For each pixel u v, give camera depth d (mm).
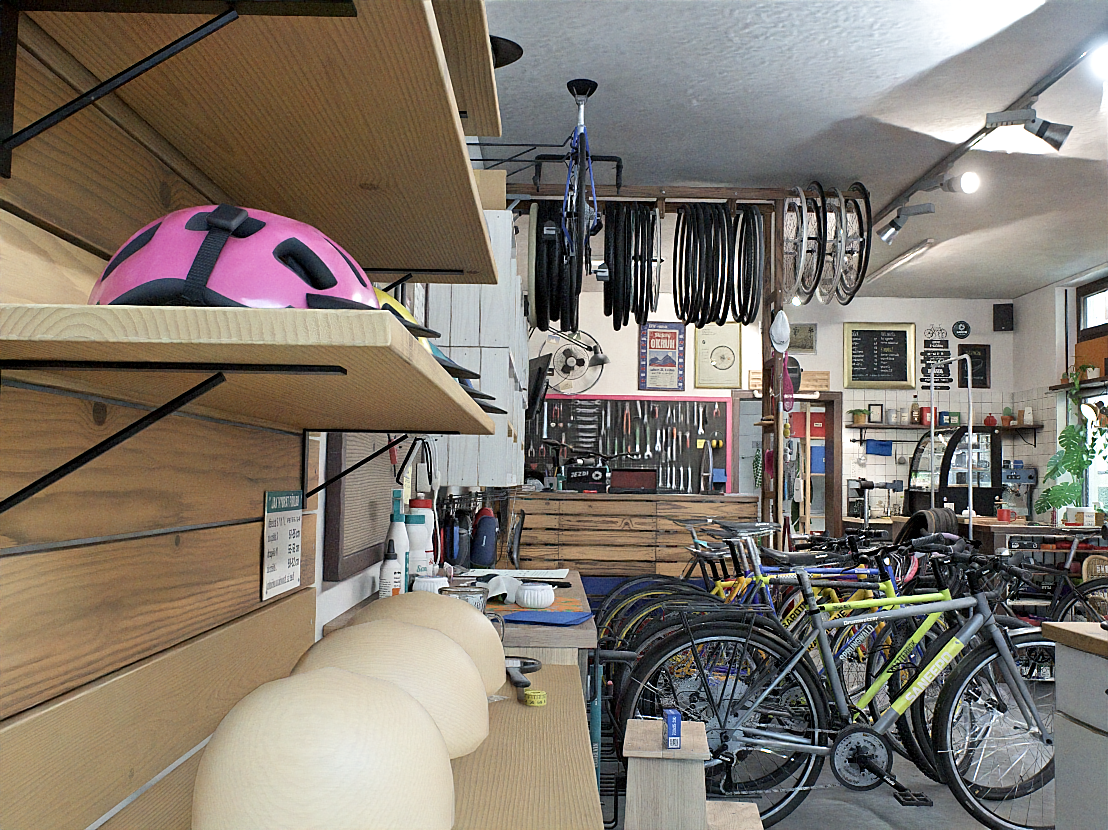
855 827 3679
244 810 694
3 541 778
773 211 6702
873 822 3737
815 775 3540
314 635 1816
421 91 933
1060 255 8316
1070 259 8452
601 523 6519
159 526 1089
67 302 872
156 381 890
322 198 1296
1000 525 6598
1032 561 6543
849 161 6002
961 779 3550
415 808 713
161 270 716
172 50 757
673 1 4038
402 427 1617
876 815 3817
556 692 1577
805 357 10231
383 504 2528
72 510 890
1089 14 4097
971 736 4435
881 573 4326
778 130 5497
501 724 1365
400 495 2366
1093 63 4566
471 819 981
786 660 3527
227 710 1327
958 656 4540
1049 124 4854
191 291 704
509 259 3400
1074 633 2212
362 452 2233
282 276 721
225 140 1078
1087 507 9021
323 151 1109
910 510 8291
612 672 4765
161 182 1074
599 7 4106
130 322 627
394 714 731
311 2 750
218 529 1286
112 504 971
